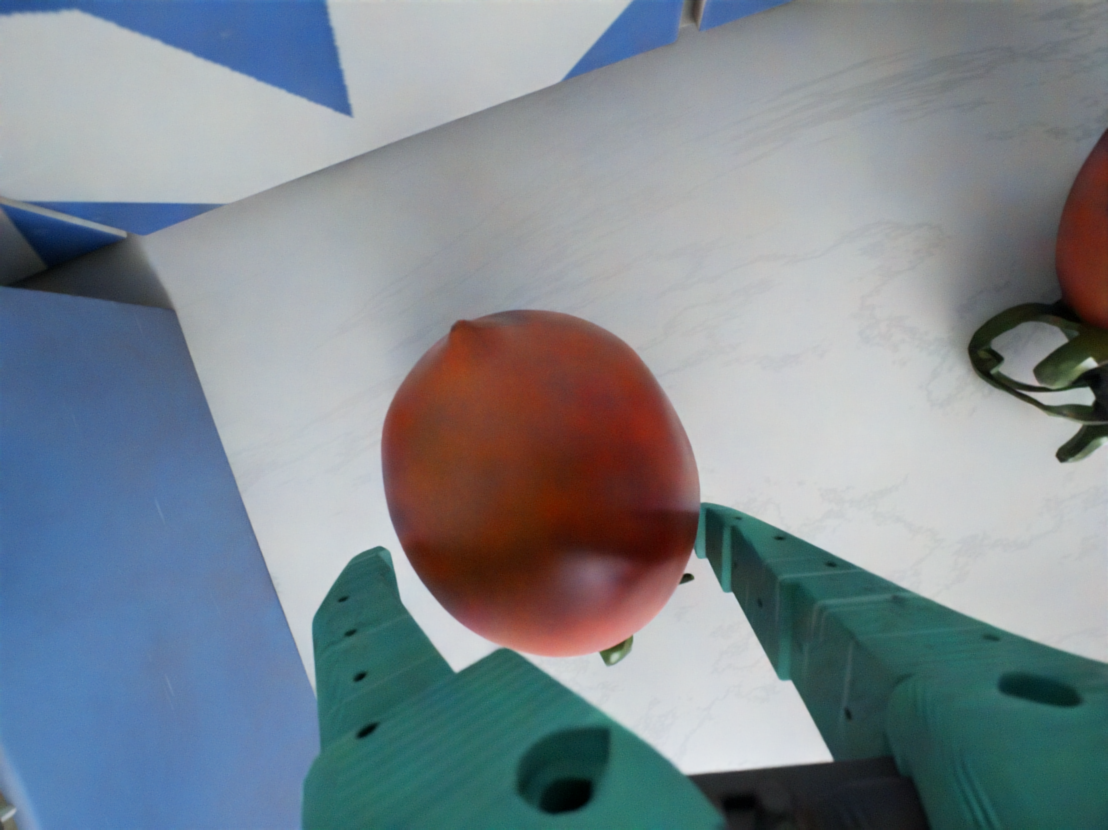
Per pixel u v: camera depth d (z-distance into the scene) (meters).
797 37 0.108
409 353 0.127
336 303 0.128
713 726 0.127
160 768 0.096
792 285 0.113
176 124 0.091
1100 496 0.110
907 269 0.110
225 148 0.102
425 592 0.134
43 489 0.092
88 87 0.077
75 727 0.085
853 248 0.111
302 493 0.135
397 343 0.127
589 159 0.116
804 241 0.112
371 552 0.087
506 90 0.108
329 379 0.130
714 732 0.127
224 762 0.109
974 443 0.112
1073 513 0.111
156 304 0.135
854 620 0.055
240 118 0.094
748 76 0.110
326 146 0.111
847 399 0.115
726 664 0.125
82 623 0.091
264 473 0.136
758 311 0.115
